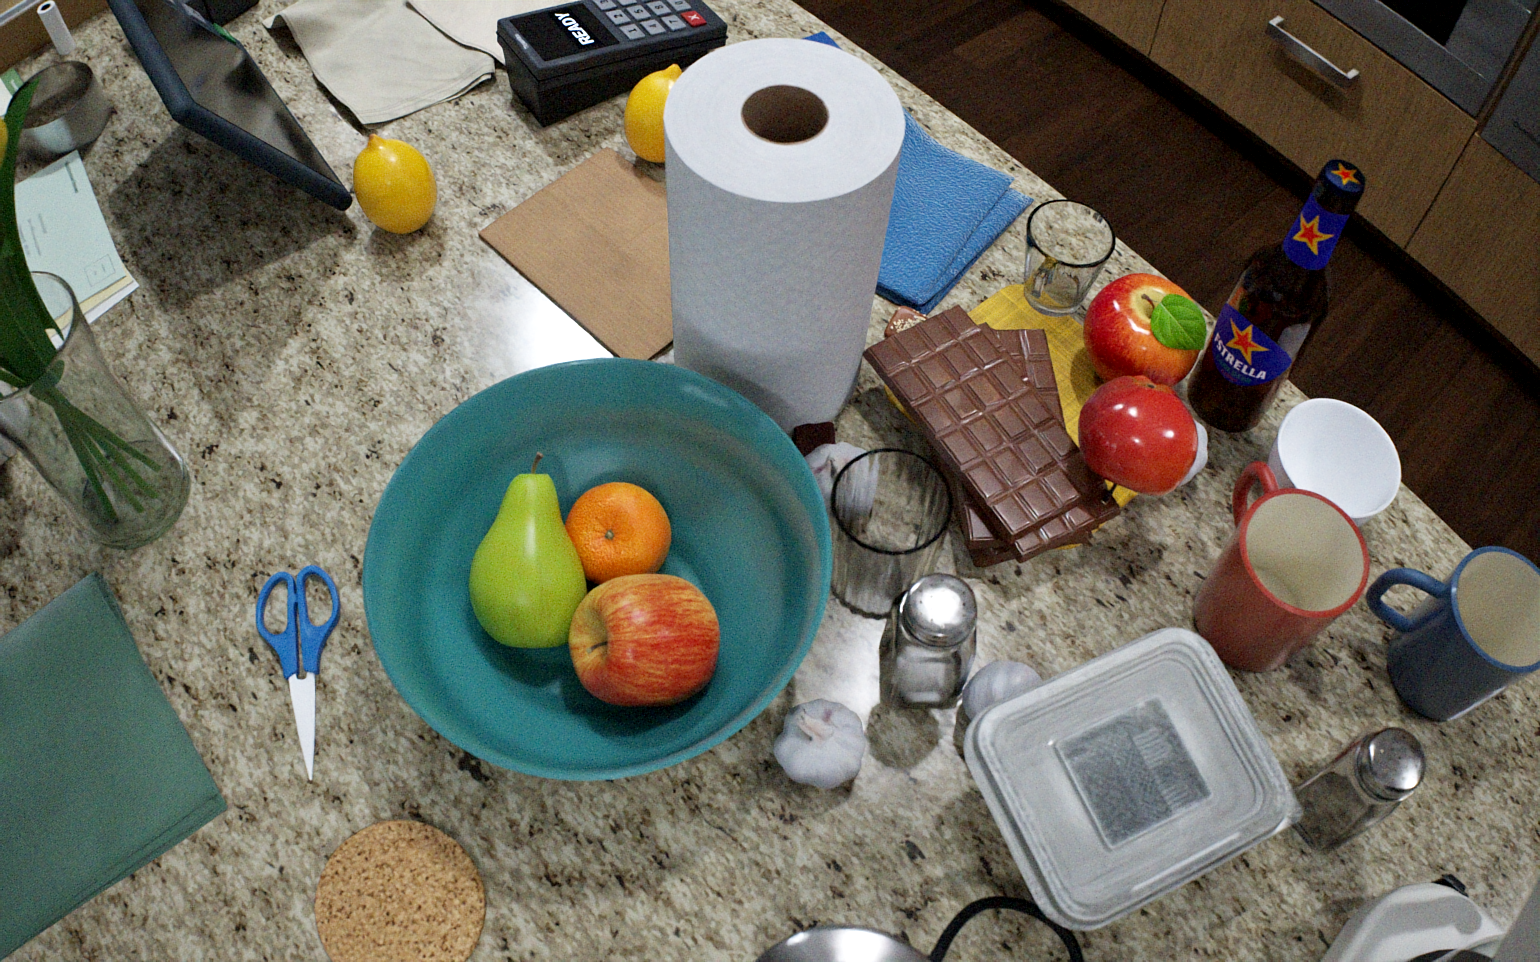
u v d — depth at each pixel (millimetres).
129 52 996
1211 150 2156
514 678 682
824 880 641
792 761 639
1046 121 2186
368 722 686
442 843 644
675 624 630
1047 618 712
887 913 631
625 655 620
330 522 750
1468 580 655
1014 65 2264
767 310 648
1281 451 696
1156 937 619
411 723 686
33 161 930
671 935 627
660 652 625
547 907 635
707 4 989
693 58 942
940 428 721
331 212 879
